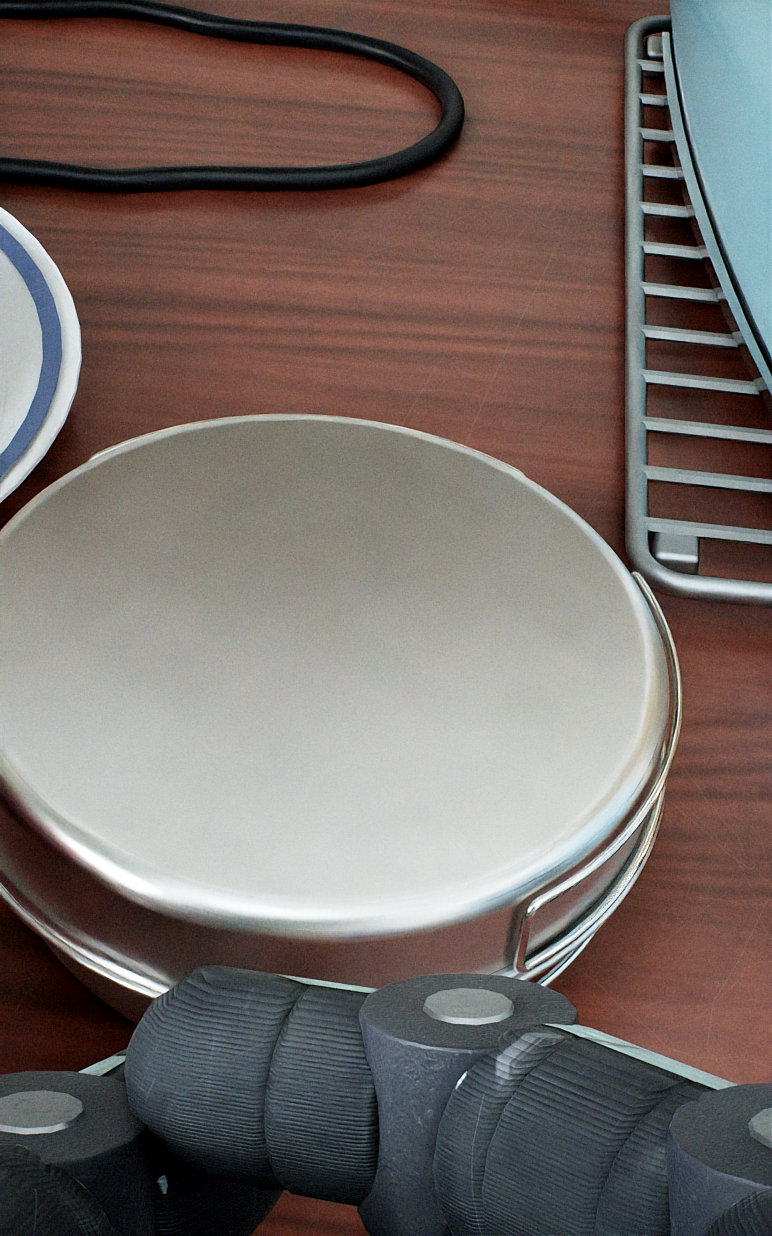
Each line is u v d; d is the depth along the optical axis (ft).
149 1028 0.768
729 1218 0.608
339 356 2.117
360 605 1.547
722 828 1.747
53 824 1.397
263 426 1.671
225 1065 0.747
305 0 2.561
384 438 1.672
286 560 1.573
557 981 1.633
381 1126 0.730
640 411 2.032
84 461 1.986
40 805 1.405
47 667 1.484
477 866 1.395
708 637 1.893
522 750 1.466
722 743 1.809
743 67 2.151
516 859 1.402
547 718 1.487
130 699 1.470
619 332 2.176
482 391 2.097
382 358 2.119
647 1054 0.706
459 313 2.177
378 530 1.602
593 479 2.022
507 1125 0.688
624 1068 0.687
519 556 1.594
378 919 1.368
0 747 1.434
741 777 1.785
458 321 2.168
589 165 2.372
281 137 2.364
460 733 1.472
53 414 1.927
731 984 1.643
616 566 1.596
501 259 2.244
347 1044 0.738
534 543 1.605
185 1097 0.751
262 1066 0.744
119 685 1.478
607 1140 0.663
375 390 2.086
